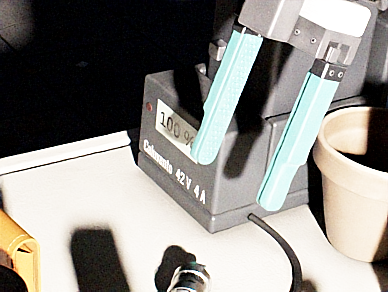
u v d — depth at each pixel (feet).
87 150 2.871
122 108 8.076
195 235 2.565
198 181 2.548
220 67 2.264
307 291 2.421
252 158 2.531
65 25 9.395
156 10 10.078
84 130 7.642
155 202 2.675
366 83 2.802
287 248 2.538
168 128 2.617
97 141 2.921
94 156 2.839
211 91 2.270
